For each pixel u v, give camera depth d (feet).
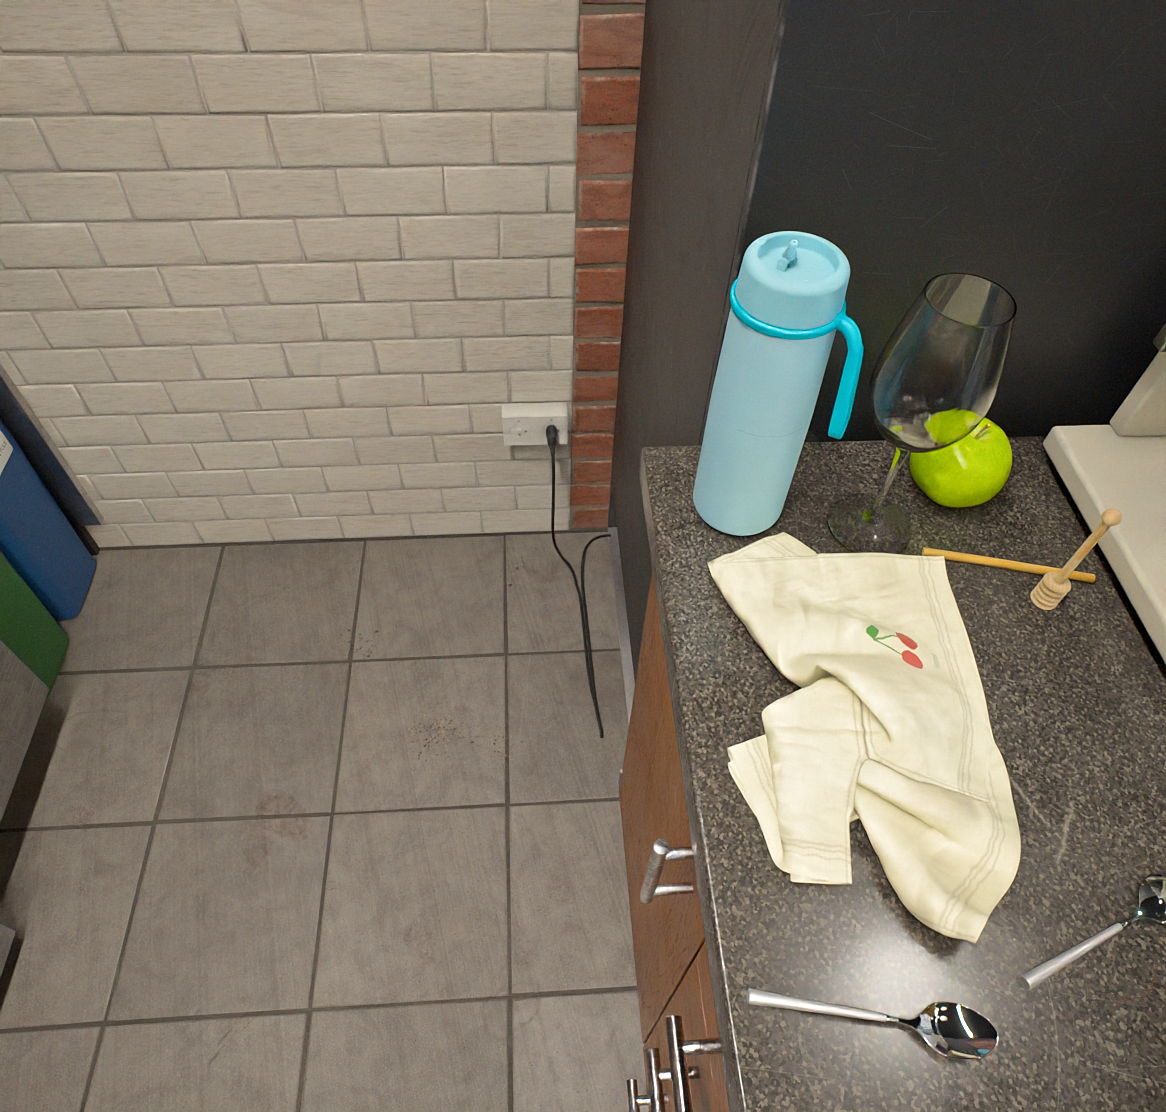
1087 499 2.247
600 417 5.262
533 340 4.753
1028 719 1.954
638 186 3.755
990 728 1.931
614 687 5.354
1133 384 2.488
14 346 4.540
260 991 4.234
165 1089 3.965
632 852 3.962
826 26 1.652
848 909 1.683
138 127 3.676
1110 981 1.612
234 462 5.354
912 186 1.937
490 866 4.646
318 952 4.354
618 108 3.758
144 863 4.610
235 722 5.139
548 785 4.944
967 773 1.832
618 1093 4.000
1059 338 2.329
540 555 5.992
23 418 4.859
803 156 1.863
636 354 4.046
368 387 4.941
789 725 1.821
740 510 2.164
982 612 2.139
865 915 1.677
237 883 4.555
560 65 3.592
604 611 5.713
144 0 3.296
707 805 1.810
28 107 3.582
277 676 5.341
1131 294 2.224
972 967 1.622
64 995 4.200
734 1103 1.522
